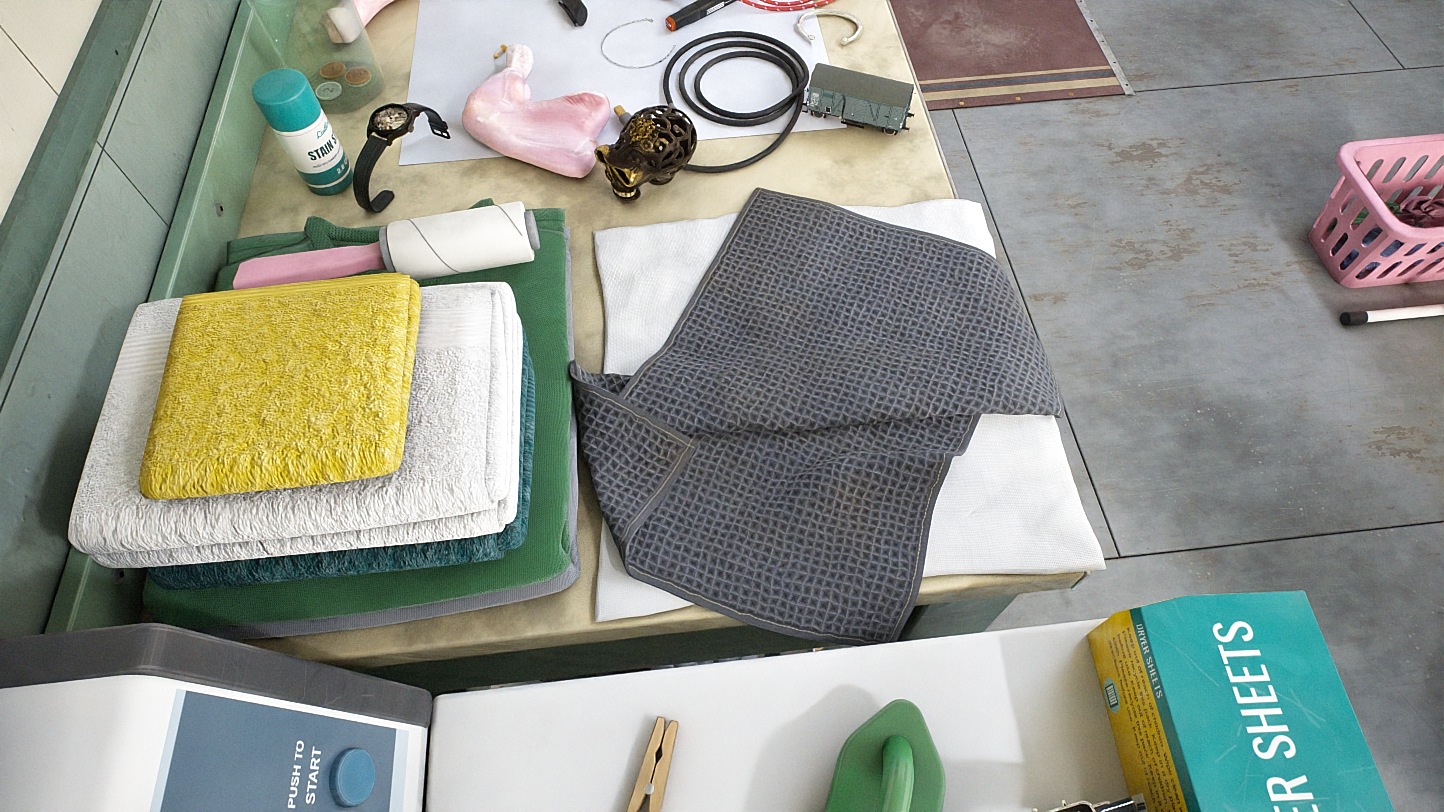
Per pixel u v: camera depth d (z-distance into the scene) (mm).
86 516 429
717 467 598
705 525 574
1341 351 1731
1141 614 460
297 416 428
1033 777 483
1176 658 443
